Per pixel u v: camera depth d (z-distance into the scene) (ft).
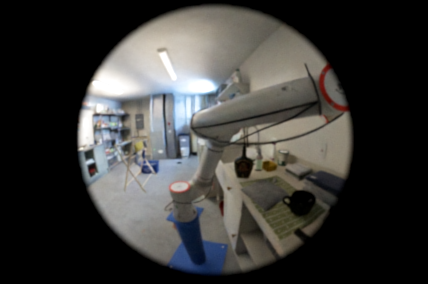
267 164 3.069
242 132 6.873
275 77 3.389
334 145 1.616
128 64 4.198
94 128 7.144
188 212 1.810
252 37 3.229
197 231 1.931
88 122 6.460
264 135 4.581
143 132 13.948
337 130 1.524
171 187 1.824
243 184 2.208
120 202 4.557
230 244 2.994
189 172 9.477
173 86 9.773
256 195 1.725
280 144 3.599
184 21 2.325
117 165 9.829
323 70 0.338
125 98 10.725
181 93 12.831
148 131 14.075
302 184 1.875
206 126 0.929
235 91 6.882
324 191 1.214
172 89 10.728
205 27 2.754
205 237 3.360
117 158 10.110
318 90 0.402
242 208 2.090
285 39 2.319
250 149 5.422
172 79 7.410
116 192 5.351
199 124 1.068
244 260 2.209
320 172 1.667
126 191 5.741
